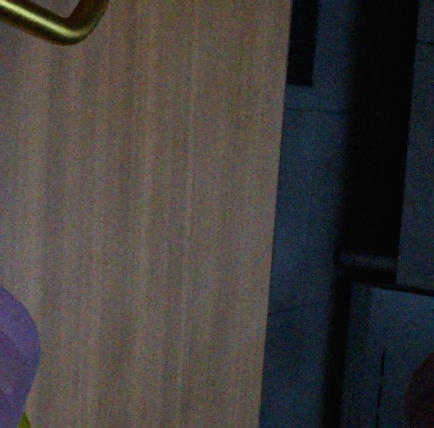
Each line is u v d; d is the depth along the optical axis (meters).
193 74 0.466
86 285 0.420
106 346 0.435
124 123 0.429
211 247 0.494
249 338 0.533
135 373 0.454
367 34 2.384
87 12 0.259
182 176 0.468
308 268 2.266
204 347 0.498
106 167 0.423
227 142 0.496
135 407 0.457
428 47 2.185
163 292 0.465
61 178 0.401
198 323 0.492
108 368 0.438
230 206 0.504
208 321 0.499
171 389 0.479
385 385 2.283
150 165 0.447
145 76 0.437
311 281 2.284
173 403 0.482
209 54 0.475
